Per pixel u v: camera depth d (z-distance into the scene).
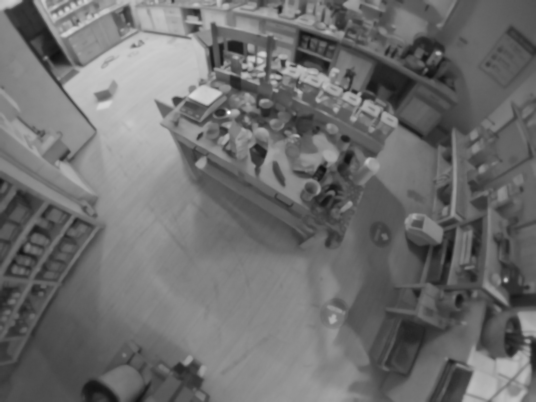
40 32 3.342
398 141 2.401
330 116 1.202
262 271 1.711
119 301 1.534
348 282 1.662
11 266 1.031
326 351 1.402
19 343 1.083
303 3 2.346
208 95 1.269
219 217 1.916
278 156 1.164
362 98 1.580
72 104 1.846
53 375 1.085
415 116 2.247
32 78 1.240
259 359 1.383
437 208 1.867
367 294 1.607
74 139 2.108
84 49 3.065
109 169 2.134
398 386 1.054
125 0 3.349
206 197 2.001
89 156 2.223
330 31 2.140
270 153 1.172
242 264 1.735
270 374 1.324
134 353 1.251
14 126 1.047
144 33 3.903
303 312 1.558
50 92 1.508
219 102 1.291
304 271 1.712
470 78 1.683
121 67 3.162
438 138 2.499
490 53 1.252
